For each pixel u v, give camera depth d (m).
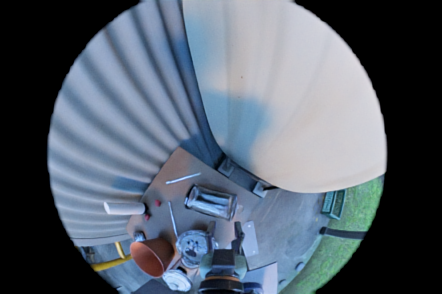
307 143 0.140
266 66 0.092
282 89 0.105
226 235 0.256
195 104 0.389
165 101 0.253
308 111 0.099
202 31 0.080
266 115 0.164
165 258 0.165
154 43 0.115
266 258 0.670
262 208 0.940
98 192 0.151
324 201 0.791
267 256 0.681
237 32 0.066
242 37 0.071
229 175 1.031
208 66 0.143
